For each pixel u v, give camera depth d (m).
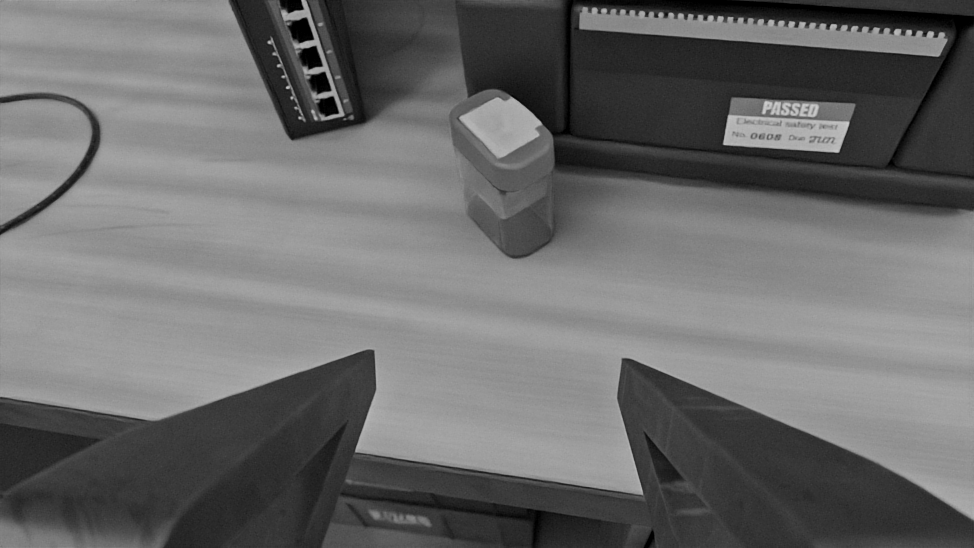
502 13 0.250
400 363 0.266
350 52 0.355
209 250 0.306
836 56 0.232
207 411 0.101
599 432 0.244
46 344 0.286
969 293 0.261
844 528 0.072
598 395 0.251
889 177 0.271
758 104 0.256
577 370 0.258
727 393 0.247
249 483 0.088
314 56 0.314
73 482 0.076
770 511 0.079
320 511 0.117
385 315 0.279
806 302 0.265
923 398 0.240
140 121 0.360
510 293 0.279
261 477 0.092
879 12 0.225
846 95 0.244
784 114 0.257
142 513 0.071
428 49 0.371
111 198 0.330
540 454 0.241
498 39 0.260
